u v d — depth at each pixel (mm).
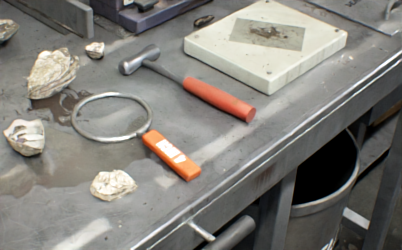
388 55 1076
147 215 779
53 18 1152
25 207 780
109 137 883
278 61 1020
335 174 1579
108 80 1009
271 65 1009
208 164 860
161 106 960
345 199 1409
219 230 1384
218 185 802
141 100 957
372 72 1031
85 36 1106
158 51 1052
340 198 1351
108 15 1151
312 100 991
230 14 1204
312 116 928
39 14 1174
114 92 970
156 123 926
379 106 1285
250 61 1016
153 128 917
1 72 1013
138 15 1120
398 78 1136
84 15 1082
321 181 1644
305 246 1393
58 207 783
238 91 1001
